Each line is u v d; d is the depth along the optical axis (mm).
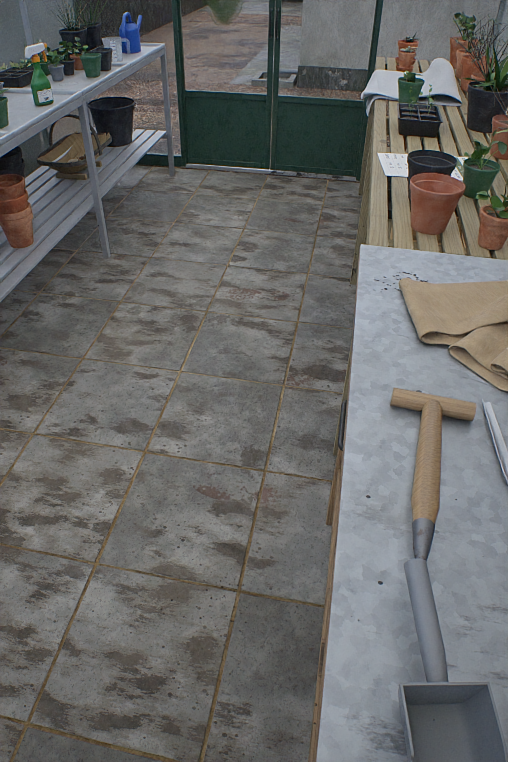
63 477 1755
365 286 987
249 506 1679
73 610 1421
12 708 1234
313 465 1803
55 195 2724
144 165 3869
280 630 1388
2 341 2295
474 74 2195
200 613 1421
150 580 1490
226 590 1471
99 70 2577
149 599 1448
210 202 3375
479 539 594
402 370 811
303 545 1577
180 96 3528
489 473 664
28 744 1178
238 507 1675
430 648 460
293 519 1644
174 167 3839
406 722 412
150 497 1700
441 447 674
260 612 1424
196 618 1410
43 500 1685
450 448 695
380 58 2981
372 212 1416
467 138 1909
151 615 1415
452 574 562
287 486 1737
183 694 1268
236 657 1335
